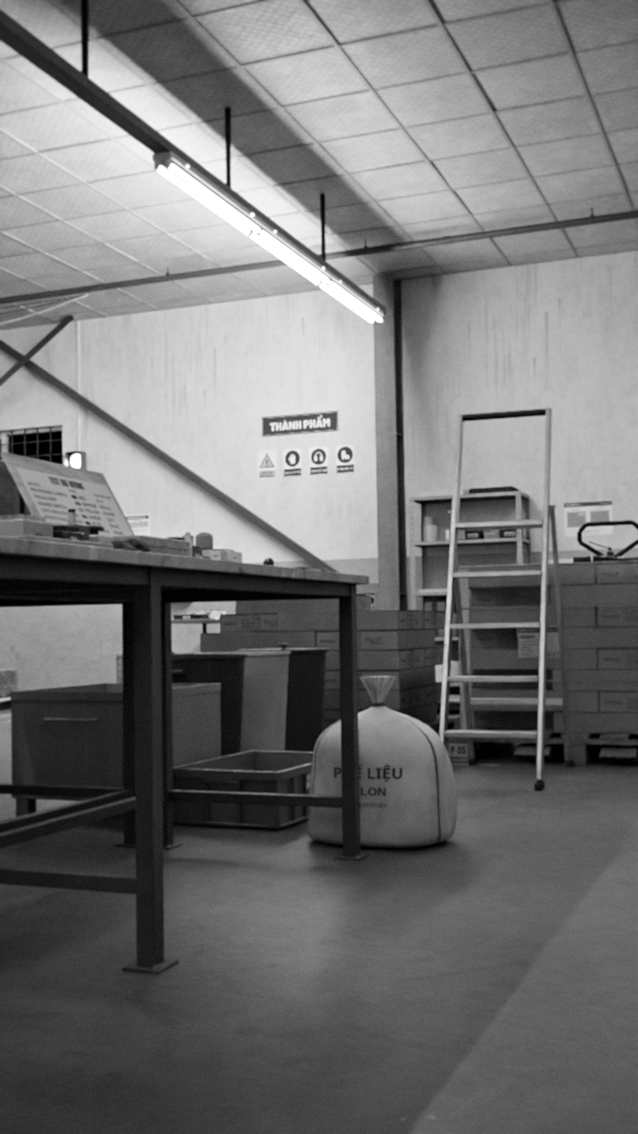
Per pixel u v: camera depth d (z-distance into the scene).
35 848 3.624
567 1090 1.676
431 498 10.633
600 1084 1.696
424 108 7.542
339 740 3.565
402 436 11.162
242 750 5.062
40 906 2.855
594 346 10.575
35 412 12.672
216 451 11.879
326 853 3.467
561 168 8.571
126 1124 1.585
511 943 2.454
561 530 10.612
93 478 3.307
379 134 7.940
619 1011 2.013
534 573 5.048
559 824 3.904
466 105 7.508
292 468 11.570
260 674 5.078
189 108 7.485
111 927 2.641
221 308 11.926
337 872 3.195
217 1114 1.613
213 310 11.957
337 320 11.470
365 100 7.413
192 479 11.845
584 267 10.636
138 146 8.059
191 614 10.836
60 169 8.439
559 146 8.176
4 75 7.001
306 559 11.369
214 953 2.415
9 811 4.385
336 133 7.904
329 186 8.859
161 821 2.349
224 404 11.869
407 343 11.205
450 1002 2.076
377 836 3.481
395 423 10.951
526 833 3.746
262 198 9.080
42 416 12.638
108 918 2.725
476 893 2.918
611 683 5.509
